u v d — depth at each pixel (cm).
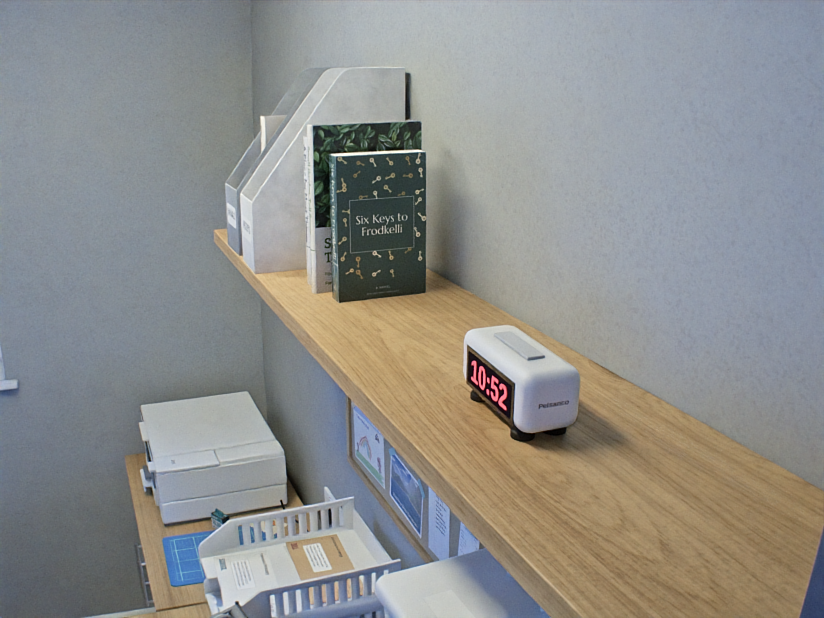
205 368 246.8
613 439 68.5
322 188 110.8
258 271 124.6
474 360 75.5
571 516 56.6
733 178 65.2
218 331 245.8
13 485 231.5
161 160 228.4
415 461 68.6
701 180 69.0
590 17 81.6
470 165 110.8
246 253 129.6
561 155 89.8
